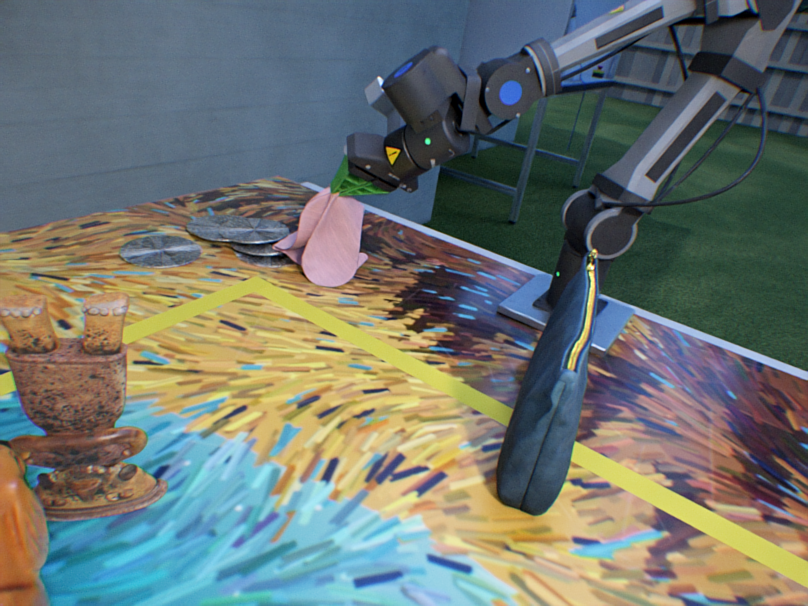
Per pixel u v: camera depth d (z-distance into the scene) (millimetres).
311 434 484
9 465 248
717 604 394
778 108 9620
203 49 1665
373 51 2319
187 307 634
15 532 247
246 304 659
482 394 569
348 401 529
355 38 2198
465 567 390
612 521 446
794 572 428
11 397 473
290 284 718
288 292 698
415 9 2449
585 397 590
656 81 10544
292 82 2009
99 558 359
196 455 445
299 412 506
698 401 615
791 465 541
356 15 2154
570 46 563
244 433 473
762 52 578
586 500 462
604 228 649
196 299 653
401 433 501
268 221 855
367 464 462
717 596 400
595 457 510
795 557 441
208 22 1646
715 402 618
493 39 3197
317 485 435
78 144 1468
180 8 1559
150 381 515
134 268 697
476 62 3298
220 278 705
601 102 4209
